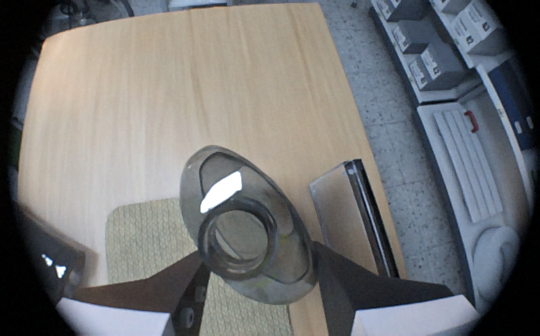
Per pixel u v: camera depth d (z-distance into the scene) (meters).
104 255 0.278
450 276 1.206
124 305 0.064
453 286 1.189
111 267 0.272
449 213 1.297
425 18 1.593
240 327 0.268
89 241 0.281
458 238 1.241
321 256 0.105
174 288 0.075
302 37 0.423
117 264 0.274
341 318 0.074
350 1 1.800
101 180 0.307
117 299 0.066
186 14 0.413
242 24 0.418
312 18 0.442
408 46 1.433
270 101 0.374
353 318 0.064
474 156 1.273
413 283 0.076
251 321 0.272
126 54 0.374
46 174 0.299
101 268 0.273
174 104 0.354
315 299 0.291
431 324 0.056
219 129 0.349
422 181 1.369
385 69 1.608
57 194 0.293
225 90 0.371
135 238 0.286
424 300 0.067
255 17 0.427
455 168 1.242
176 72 0.372
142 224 0.293
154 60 0.375
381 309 0.063
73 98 0.339
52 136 0.317
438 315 0.058
